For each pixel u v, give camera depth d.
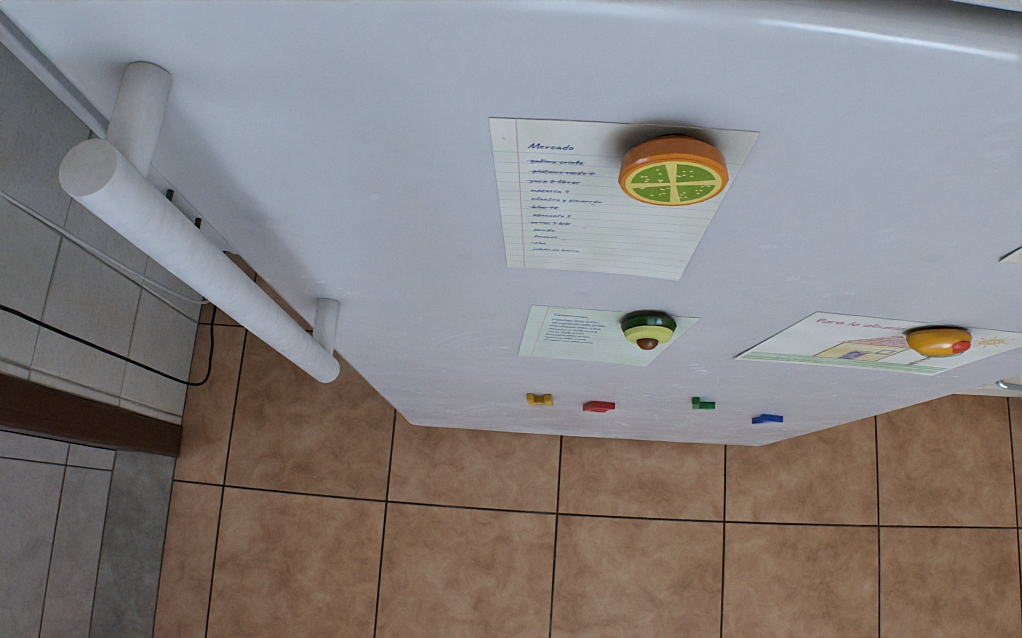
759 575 1.319
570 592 1.312
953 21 0.197
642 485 1.365
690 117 0.255
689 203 0.288
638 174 0.267
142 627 1.284
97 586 1.303
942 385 0.686
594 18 0.206
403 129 0.279
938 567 1.320
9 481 1.354
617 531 1.342
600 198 0.328
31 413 0.897
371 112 0.268
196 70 0.243
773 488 1.363
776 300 0.458
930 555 1.326
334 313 0.528
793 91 0.232
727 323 0.519
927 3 0.197
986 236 0.329
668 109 0.251
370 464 1.373
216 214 0.378
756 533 1.340
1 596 1.293
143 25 0.217
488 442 1.386
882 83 0.221
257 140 0.294
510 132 0.276
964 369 0.611
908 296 0.428
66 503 1.344
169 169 0.325
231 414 1.396
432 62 0.234
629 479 1.368
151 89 0.237
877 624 1.292
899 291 0.420
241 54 0.233
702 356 0.629
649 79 0.234
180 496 1.352
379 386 0.919
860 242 0.352
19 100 0.829
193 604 1.298
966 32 0.197
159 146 0.302
